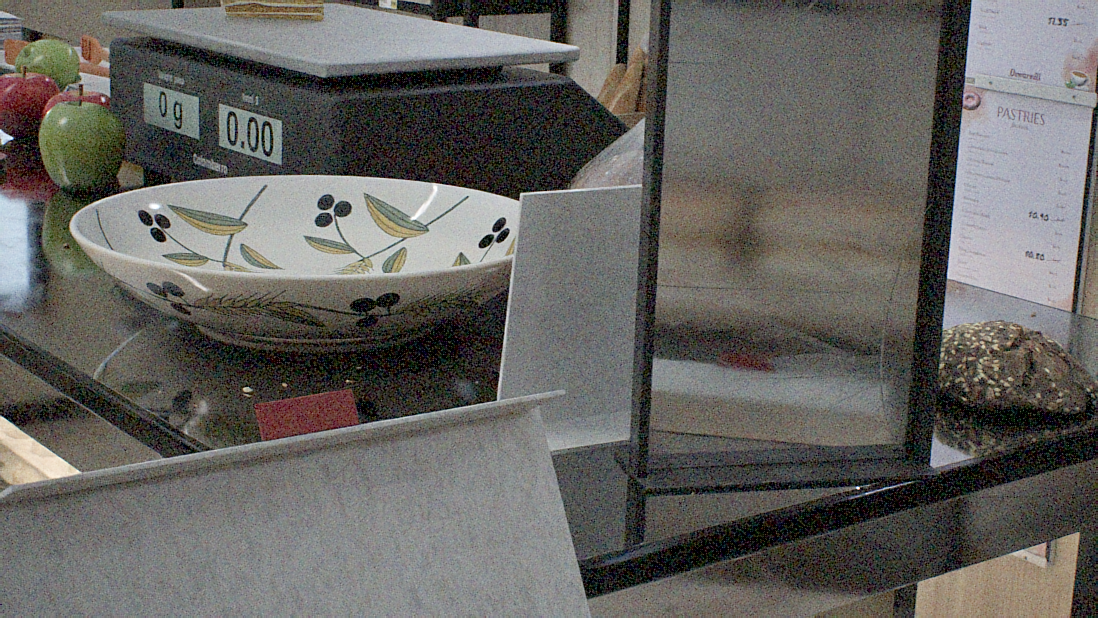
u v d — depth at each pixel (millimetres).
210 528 764
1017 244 2710
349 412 777
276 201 1436
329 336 1201
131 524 747
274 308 1159
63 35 5246
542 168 1592
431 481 824
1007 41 2678
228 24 1665
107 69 2322
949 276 2819
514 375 1059
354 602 790
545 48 1576
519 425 856
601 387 1093
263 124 1538
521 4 4339
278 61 1493
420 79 1546
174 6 5229
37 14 5187
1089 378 1159
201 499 766
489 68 1597
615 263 1063
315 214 1437
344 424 775
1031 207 2681
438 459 829
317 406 770
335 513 796
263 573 772
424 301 1182
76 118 1658
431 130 1512
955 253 2804
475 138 1542
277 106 1518
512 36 1652
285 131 1514
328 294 1148
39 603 720
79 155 1658
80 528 736
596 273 1059
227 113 1584
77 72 2178
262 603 768
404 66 1489
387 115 1483
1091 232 2625
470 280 1189
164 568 750
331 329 1186
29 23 5179
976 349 1151
